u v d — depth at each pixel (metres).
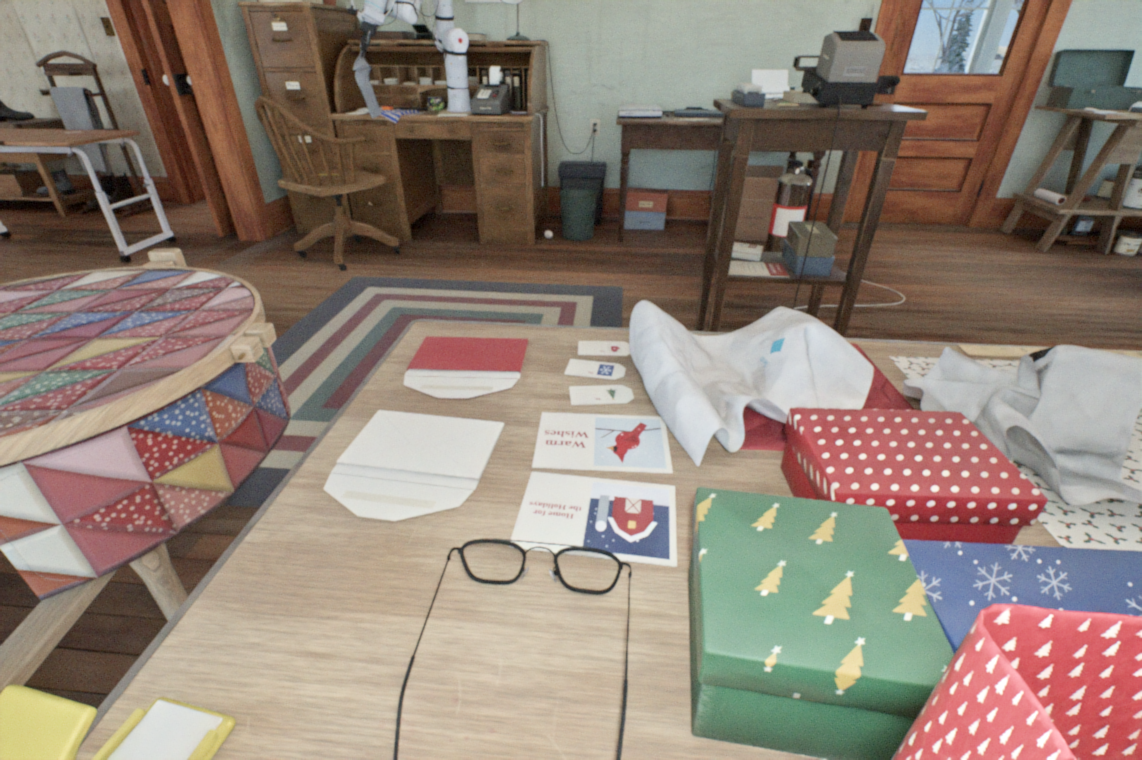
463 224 3.994
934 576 0.367
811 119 1.630
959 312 2.687
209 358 0.586
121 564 0.563
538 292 2.868
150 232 3.781
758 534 0.352
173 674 0.362
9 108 3.906
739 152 1.686
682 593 0.418
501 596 0.415
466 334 0.796
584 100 3.827
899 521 0.425
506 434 0.590
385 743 0.327
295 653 0.375
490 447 0.564
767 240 3.165
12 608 1.245
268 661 0.370
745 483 0.525
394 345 0.764
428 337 0.778
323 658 0.372
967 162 3.812
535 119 3.278
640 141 3.312
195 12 2.977
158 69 4.091
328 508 0.494
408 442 0.570
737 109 1.601
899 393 0.664
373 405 0.636
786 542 0.346
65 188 4.192
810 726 0.306
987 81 3.554
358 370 2.163
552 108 3.872
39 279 0.786
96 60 3.990
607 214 4.192
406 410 0.628
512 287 2.926
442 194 4.231
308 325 2.513
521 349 0.748
